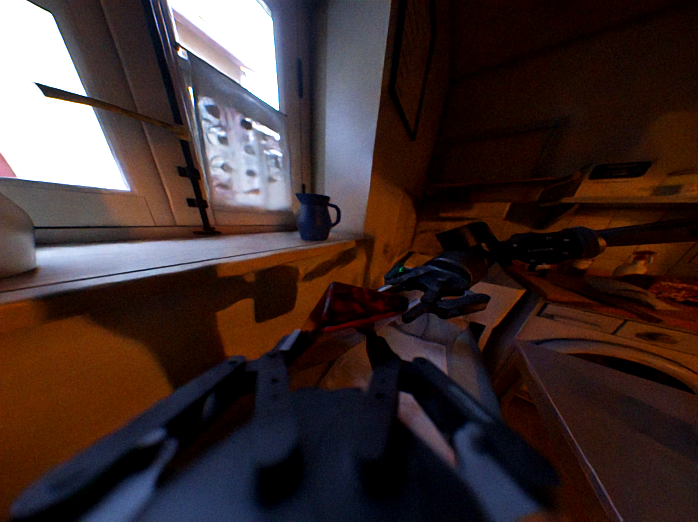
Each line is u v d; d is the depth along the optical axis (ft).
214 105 1.086
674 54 2.237
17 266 0.430
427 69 2.070
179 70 0.980
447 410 0.218
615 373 0.971
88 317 0.466
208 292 0.705
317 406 0.198
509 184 2.584
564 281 2.707
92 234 0.886
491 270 3.719
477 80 3.271
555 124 2.877
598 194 2.587
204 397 0.209
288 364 0.332
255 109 1.296
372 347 0.374
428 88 2.422
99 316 0.481
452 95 3.526
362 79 1.438
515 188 2.565
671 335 1.812
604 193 2.555
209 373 0.244
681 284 2.035
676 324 1.700
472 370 1.022
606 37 2.454
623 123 2.577
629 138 2.586
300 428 0.170
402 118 1.874
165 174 1.017
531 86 2.943
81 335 0.464
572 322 2.148
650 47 2.307
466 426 0.179
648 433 0.687
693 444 0.659
